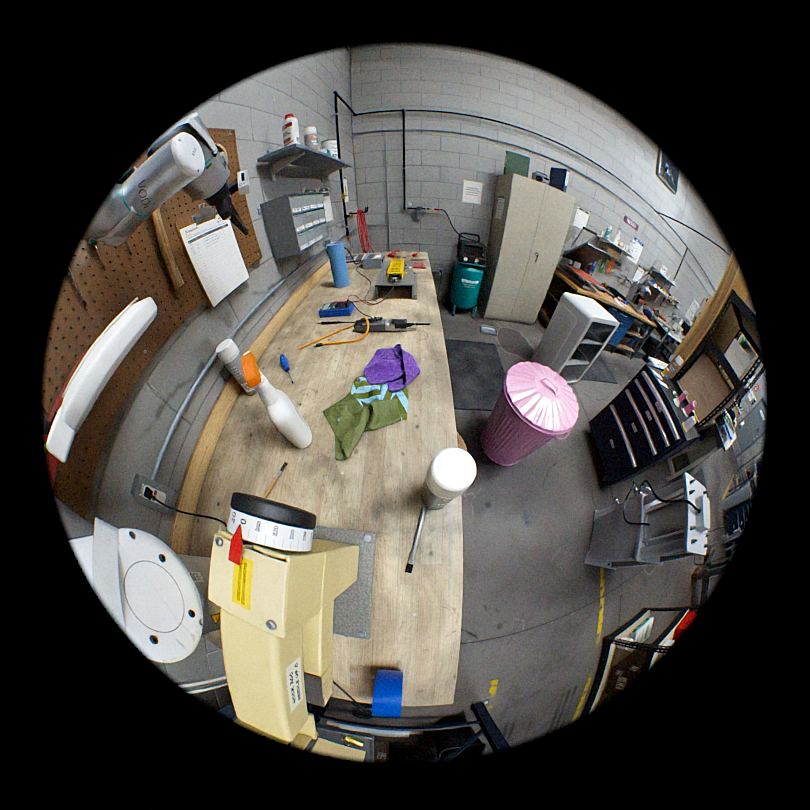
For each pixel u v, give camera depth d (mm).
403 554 358
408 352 659
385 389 597
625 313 1614
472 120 683
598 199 988
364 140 974
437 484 258
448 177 1350
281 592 101
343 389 610
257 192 422
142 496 185
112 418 140
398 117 733
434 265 2311
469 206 1617
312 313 893
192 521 335
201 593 100
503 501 1213
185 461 373
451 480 256
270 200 468
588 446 1395
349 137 875
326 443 508
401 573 333
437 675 175
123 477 156
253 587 99
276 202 483
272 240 623
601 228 1300
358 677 169
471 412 1634
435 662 200
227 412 549
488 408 1643
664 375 726
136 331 75
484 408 1644
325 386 619
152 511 219
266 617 84
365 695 133
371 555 347
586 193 1006
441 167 1255
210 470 439
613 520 820
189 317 362
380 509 416
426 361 676
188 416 398
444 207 1666
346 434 503
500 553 1011
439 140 969
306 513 164
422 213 1752
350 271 1228
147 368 248
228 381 553
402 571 336
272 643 71
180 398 367
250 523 126
